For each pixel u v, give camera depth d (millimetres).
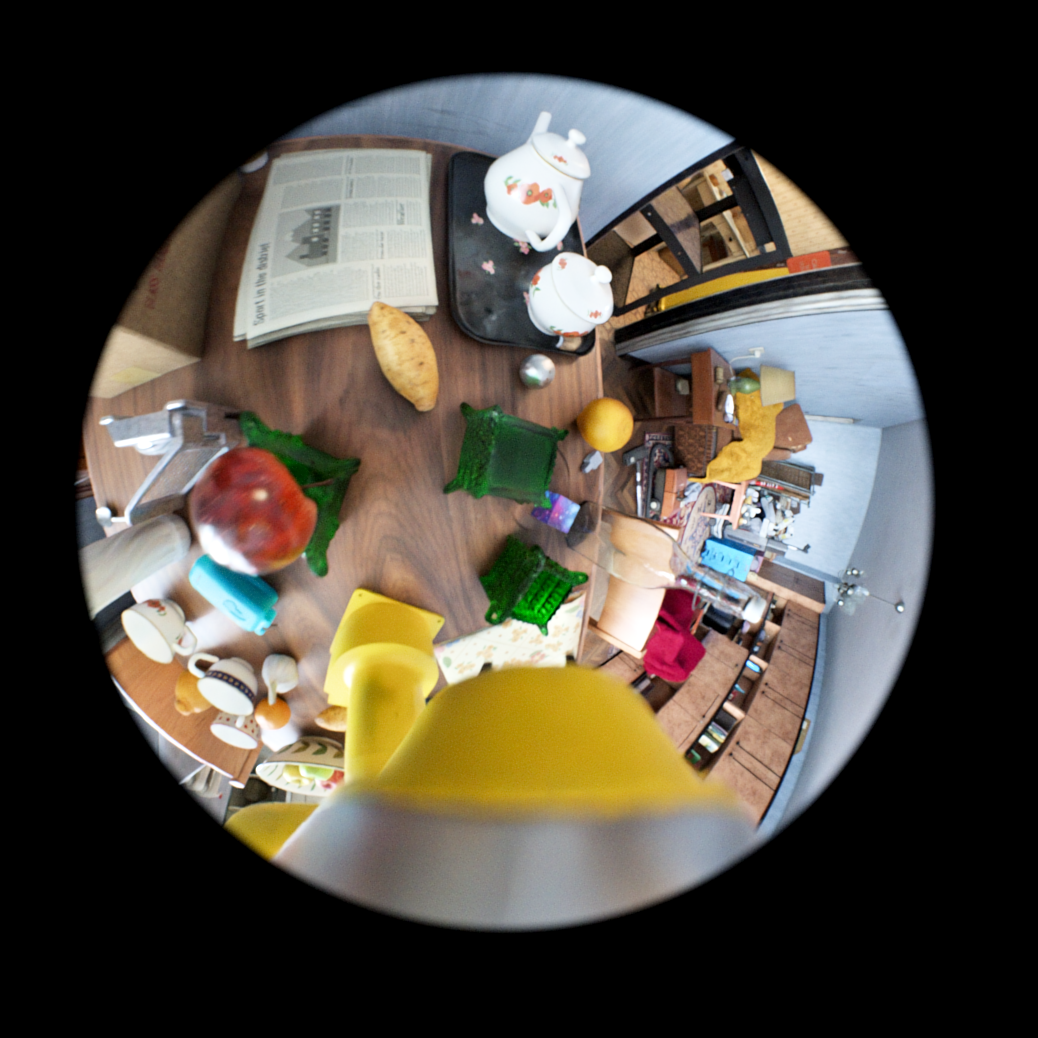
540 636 379
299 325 134
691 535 2366
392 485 228
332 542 211
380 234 128
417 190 118
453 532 270
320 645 223
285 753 162
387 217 122
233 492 64
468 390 236
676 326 811
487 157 123
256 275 89
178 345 63
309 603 209
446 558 274
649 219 386
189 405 73
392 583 251
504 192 123
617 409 233
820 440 1851
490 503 281
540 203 131
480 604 312
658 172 123
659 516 1834
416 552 256
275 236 80
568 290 167
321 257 114
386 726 120
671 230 390
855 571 689
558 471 313
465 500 267
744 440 1042
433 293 173
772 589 2298
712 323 645
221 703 116
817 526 2061
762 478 2351
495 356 238
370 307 141
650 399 1448
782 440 1297
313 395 170
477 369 234
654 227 408
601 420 238
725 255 921
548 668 55
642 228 862
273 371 144
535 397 272
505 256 200
